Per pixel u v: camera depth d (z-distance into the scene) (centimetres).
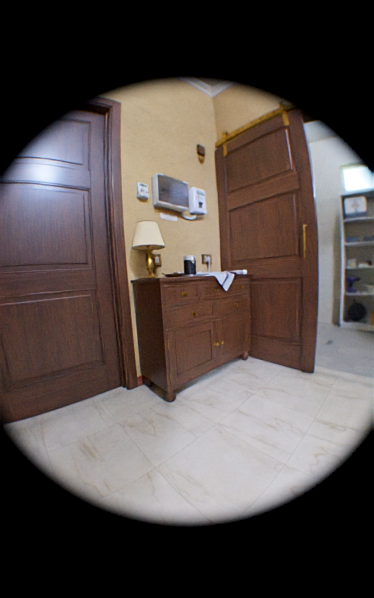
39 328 110.6
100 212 130.4
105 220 133.1
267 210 159.3
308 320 145.4
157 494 64.8
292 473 68.2
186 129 165.5
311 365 146.5
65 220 116.6
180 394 135.2
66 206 116.1
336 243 274.4
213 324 146.1
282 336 163.3
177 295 121.8
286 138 136.3
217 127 189.6
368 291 231.1
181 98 158.9
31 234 104.7
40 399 110.6
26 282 104.5
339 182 255.4
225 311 154.4
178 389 141.7
